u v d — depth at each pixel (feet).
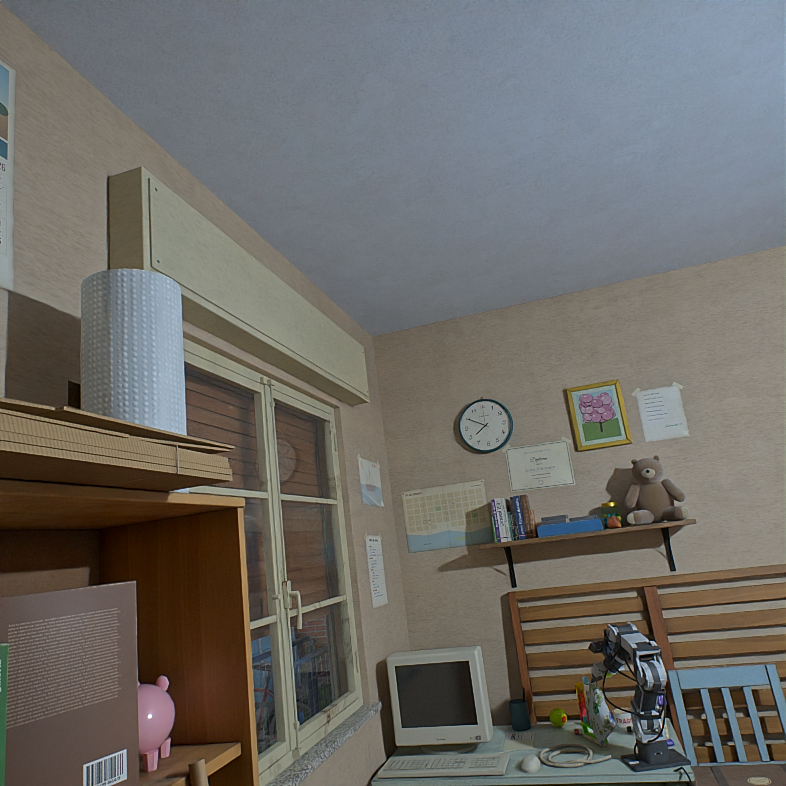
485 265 8.432
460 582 9.392
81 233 4.156
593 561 8.907
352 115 5.226
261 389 6.472
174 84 4.659
